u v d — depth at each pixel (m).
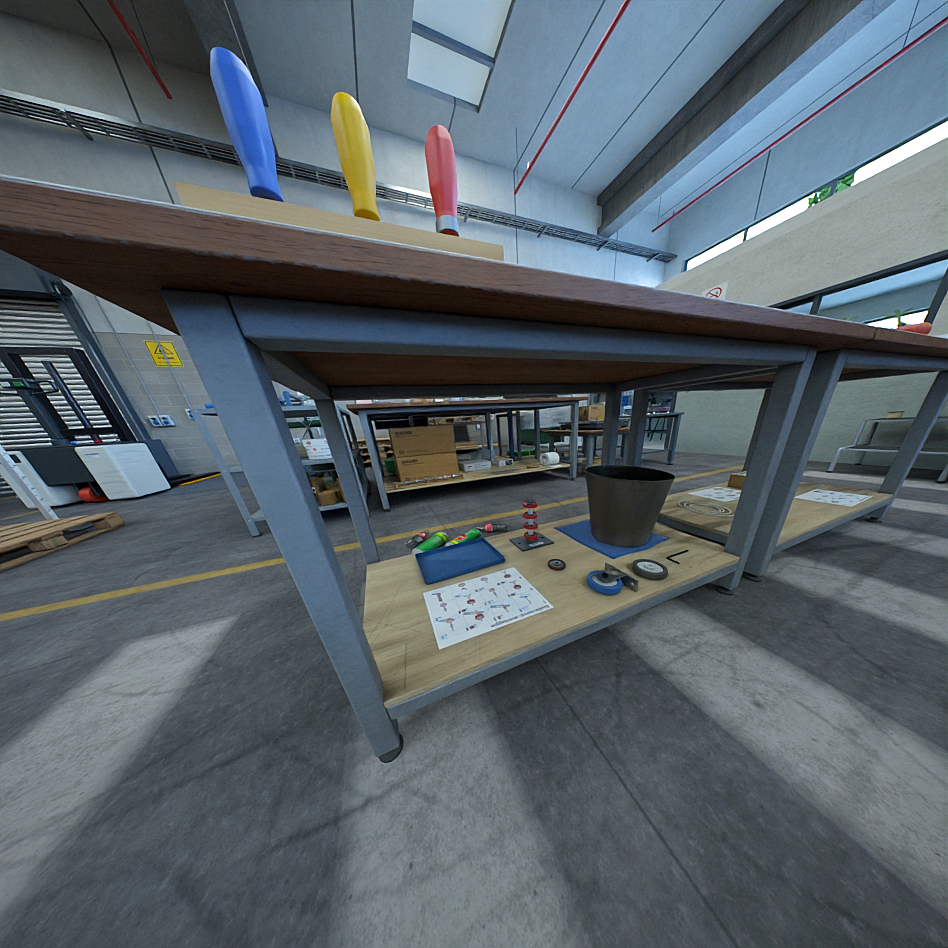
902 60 3.224
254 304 0.204
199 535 1.501
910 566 0.822
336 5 2.566
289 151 3.400
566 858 0.319
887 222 1.812
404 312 0.242
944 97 3.062
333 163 3.580
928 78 3.116
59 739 0.487
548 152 4.114
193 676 0.600
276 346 0.233
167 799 0.395
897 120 3.332
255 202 0.204
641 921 0.277
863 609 0.667
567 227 4.978
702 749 0.413
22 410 3.199
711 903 0.284
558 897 0.294
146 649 0.689
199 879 0.321
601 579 0.588
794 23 2.766
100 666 0.644
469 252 0.268
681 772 0.388
